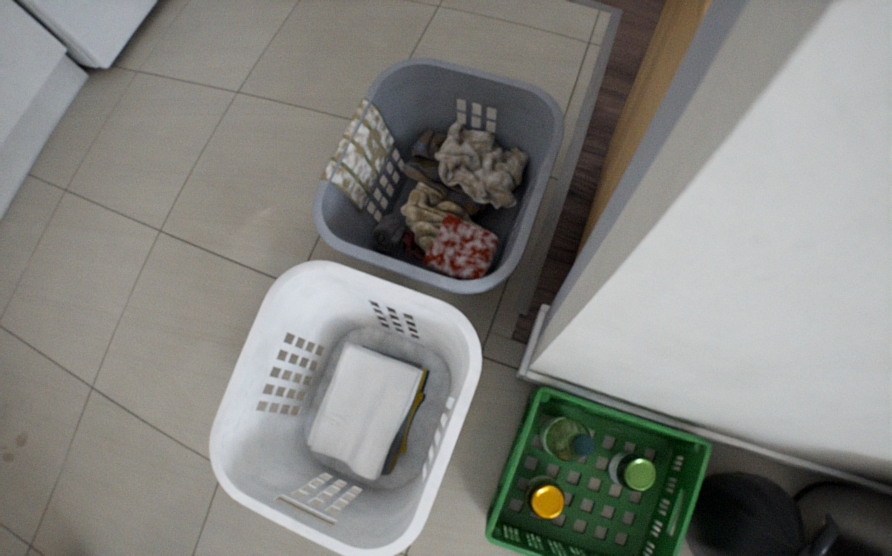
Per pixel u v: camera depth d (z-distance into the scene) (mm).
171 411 999
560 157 1125
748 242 179
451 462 947
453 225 941
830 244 154
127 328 1061
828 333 227
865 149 107
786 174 132
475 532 905
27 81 1083
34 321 1081
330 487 942
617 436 932
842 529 683
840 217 138
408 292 770
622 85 1177
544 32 1237
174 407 1001
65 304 1089
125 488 950
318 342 953
